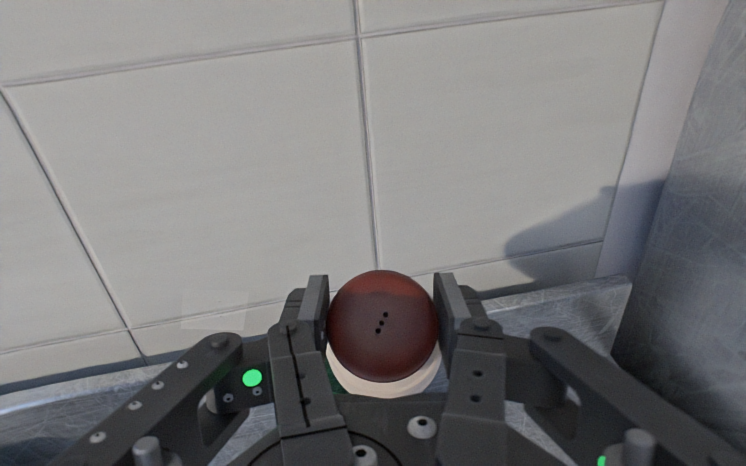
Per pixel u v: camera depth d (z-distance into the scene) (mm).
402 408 109
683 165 362
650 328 432
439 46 301
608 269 451
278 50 284
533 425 397
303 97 303
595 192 393
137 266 350
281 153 322
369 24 286
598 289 393
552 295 391
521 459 94
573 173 377
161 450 107
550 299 388
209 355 129
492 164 358
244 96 296
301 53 288
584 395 116
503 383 108
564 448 125
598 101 345
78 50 264
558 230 409
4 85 268
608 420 109
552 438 129
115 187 313
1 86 269
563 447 125
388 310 165
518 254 416
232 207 338
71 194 310
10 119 278
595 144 366
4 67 262
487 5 292
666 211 388
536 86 329
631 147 376
